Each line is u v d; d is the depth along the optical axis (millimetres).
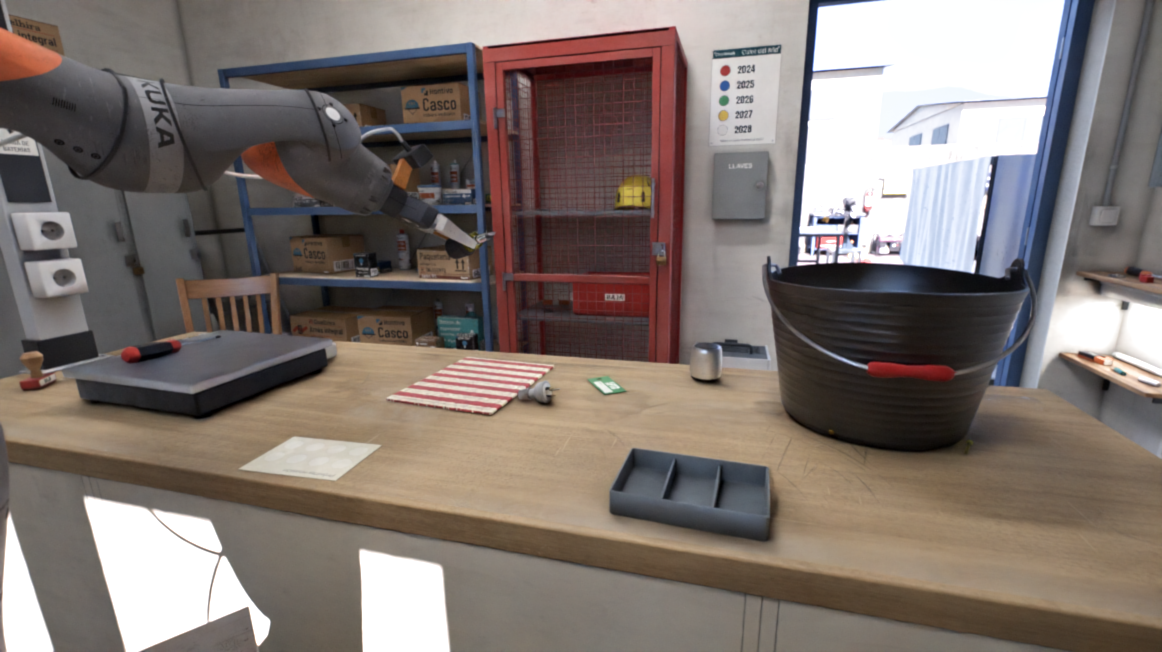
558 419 834
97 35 2716
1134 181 2080
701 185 2528
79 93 548
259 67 2461
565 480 651
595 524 562
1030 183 2601
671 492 615
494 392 941
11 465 807
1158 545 514
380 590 652
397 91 2839
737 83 2378
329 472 678
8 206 1051
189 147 632
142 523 752
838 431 734
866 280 921
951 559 499
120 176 607
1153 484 621
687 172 2531
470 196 2485
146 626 811
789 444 737
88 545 802
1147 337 2060
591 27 2494
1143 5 1951
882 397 683
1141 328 2092
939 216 3267
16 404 937
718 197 2446
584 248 2762
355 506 627
